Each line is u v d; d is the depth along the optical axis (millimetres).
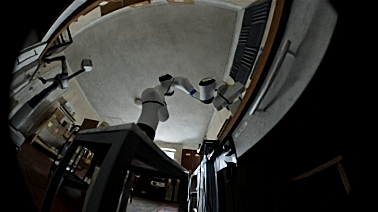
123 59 1498
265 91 128
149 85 1981
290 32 66
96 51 1254
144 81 1904
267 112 152
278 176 382
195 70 1692
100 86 1961
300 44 58
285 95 106
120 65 1588
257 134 178
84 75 1638
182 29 1152
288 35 73
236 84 422
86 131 180
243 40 929
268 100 150
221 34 1157
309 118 115
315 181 153
